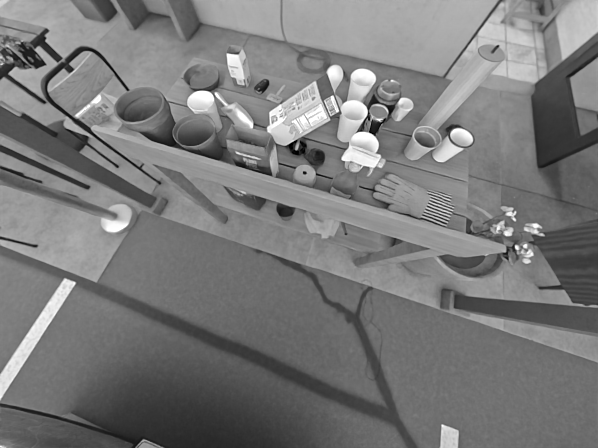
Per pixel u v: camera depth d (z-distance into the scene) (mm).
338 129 686
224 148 713
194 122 622
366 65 2086
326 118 612
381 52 2008
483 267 1028
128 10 2137
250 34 2242
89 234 1476
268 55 2124
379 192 637
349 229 1266
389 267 1410
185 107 763
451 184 661
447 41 1775
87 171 998
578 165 1695
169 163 637
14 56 1030
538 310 823
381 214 498
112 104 1284
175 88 796
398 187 627
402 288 1364
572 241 1090
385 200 617
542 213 1550
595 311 670
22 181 942
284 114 610
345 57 2120
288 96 785
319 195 513
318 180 663
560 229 1128
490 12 1539
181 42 2186
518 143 1767
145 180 1626
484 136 1789
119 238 1468
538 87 1945
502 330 1287
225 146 706
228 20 2180
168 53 2126
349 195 583
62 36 2210
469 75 526
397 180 635
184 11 2048
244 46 2169
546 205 1572
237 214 1534
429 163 687
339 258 1429
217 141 624
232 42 2190
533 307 843
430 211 605
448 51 1836
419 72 2052
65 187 1602
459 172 676
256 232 1488
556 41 2076
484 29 2291
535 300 1344
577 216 1543
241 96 783
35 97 1819
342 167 680
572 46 1906
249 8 2017
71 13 2348
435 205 610
